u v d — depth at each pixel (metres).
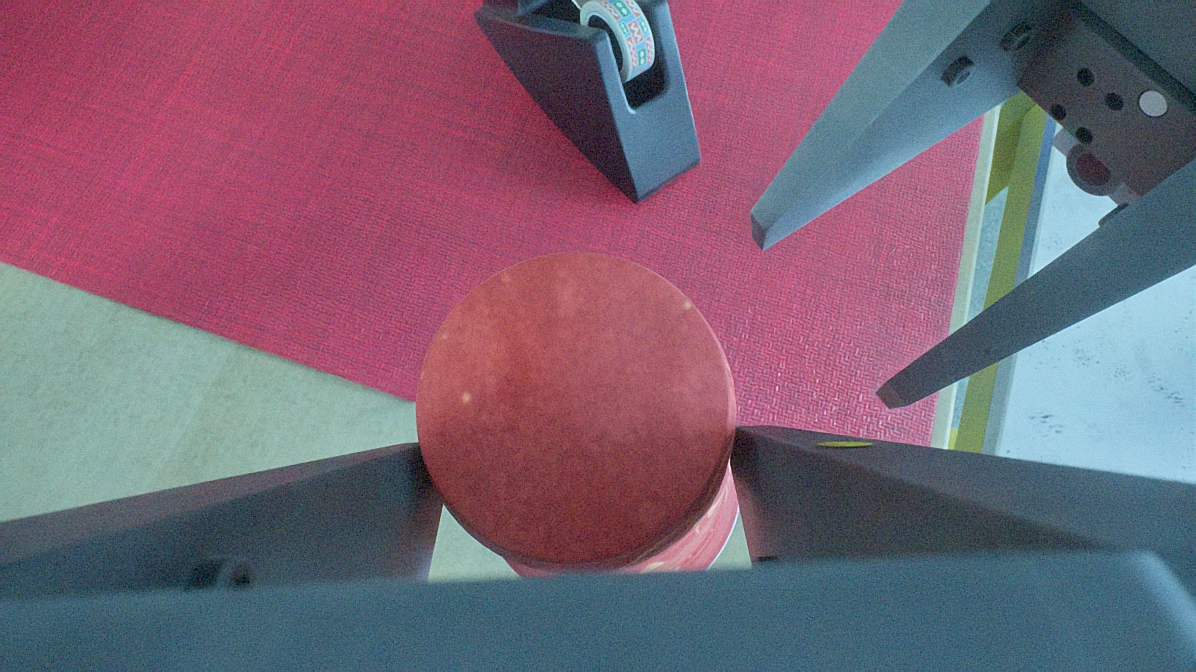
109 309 0.309
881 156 0.158
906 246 0.336
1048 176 0.408
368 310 0.313
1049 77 0.158
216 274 0.315
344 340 0.307
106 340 0.304
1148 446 0.354
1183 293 0.385
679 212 0.337
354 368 0.303
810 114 0.360
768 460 0.094
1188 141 0.137
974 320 0.131
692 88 0.363
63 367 0.300
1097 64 0.145
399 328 0.310
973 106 0.163
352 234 0.325
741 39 0.375
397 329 0.310
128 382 0.299
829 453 0.070
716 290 0.324
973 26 0.128
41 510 0.279
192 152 0.336
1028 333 0.125
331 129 0.344
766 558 0.092
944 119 0.160
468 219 0.330
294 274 0.317
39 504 0.280
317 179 0.334
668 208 0.337
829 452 0.071
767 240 0.164
